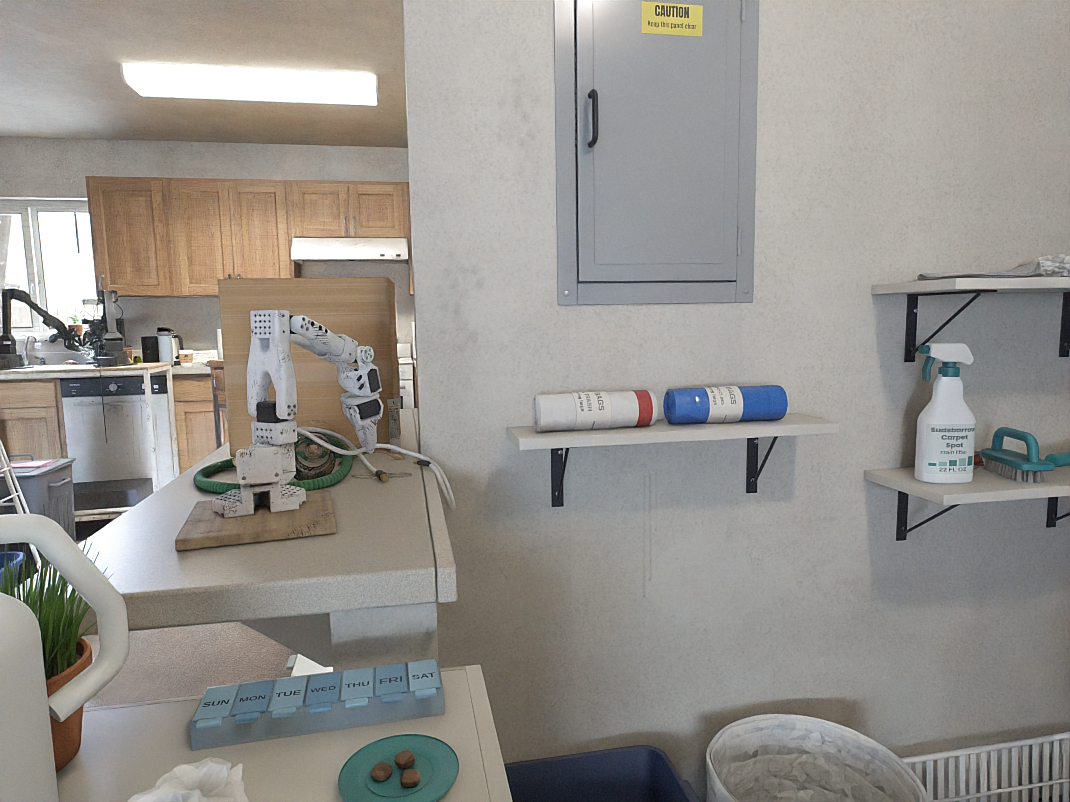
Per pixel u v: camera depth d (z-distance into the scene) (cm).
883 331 129.7
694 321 122.3
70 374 362.9
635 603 126.4
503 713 123.9
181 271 440.7
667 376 122.5
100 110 393.8
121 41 299.9
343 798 47.9
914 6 123.4
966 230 130.6
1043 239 134.0
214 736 56.7
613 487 123.0
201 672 227.9
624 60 113.6
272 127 433.9
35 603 54.4
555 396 110.5
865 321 128.7
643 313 120.3
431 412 115.3
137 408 420.0
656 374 122.1
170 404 416.6
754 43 118.2
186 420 426.2
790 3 119.0
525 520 120.5
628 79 114.1
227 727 57.9
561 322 117.7
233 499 83.7
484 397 116.7
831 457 130.6
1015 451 128.7
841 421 130.2
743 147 119.9
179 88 338.7
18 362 374.0
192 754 54.3
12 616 39.5
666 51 114.8
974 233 131.0
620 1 112.4
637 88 114.6
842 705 137.5
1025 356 136.3
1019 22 127.7
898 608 137.4
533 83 112.3
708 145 118.0
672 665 129.3
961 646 141.4
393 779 50.2
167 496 97.7
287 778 51.2
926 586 138.1
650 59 114.4
